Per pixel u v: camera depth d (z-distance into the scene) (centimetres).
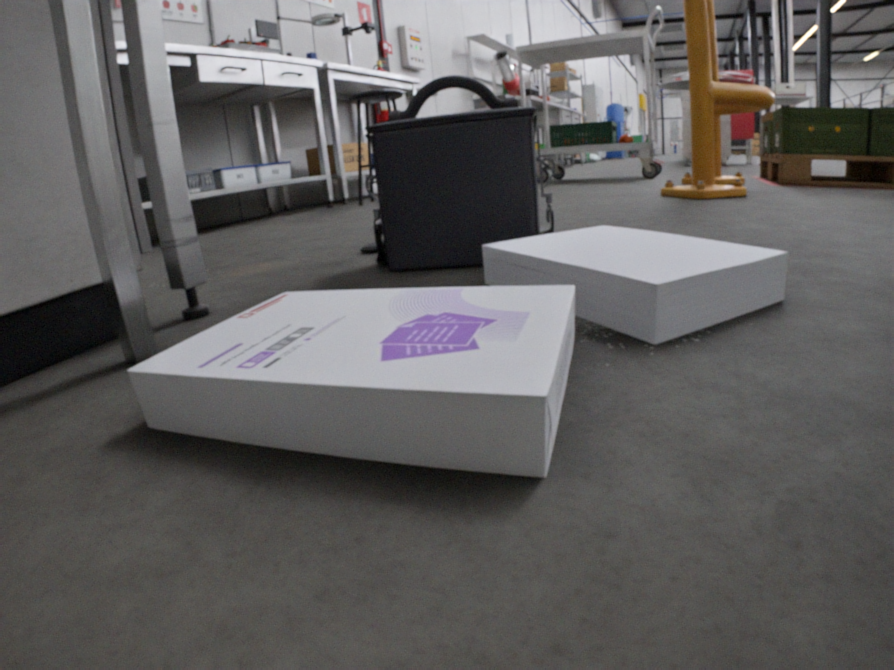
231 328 40.1
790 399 28.6
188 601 18.6
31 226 48.2
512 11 704.9
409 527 22.5
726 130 445.8
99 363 51.4
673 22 1753.6
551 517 22.0
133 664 15.3
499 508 23.1
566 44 264.3
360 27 347.1
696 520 20.3
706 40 139.0
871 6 1393.4
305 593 19.0
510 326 33.0
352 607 18.1
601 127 285.7
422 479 26.0
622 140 279.0
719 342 38.8
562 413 31.1
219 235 205.6
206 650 16.2
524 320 33.9
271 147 320.4
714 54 191.0
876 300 43.9
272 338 36.1
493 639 16.1
